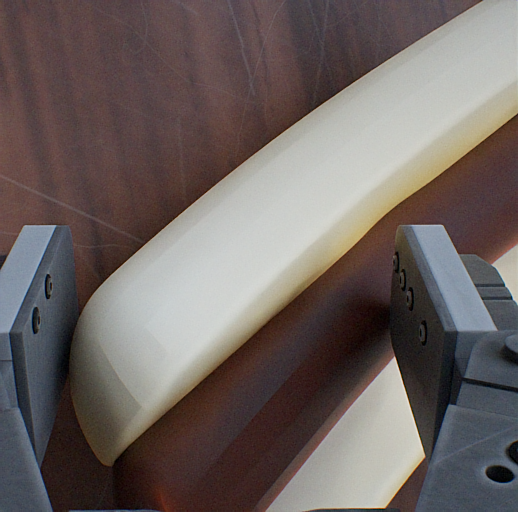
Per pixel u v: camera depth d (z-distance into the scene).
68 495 0.170
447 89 0.161
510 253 0.178
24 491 0.078
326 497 0.147
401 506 0.211
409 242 0.139
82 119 0.169
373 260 0.158
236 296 0.134
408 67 0.167
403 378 0.144
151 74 0.176
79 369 0.134
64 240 0.143
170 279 0.135
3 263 0.141
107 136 0.172
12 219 0.163
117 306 0.133
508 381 0.103
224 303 0.133
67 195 0.168
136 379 0.126
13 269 0.130
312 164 0.152
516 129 0.173
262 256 0.139
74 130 0.169
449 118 0.159
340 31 0.198
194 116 0.181
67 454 0.170
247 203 0.146
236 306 0.133
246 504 0.134
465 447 0.084
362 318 0.153
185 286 0.133
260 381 0.140
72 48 0.168
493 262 0.172
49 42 0.166
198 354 0.128
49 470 0.168
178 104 0.179
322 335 0.148
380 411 0.158
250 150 0.187
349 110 0.161
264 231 0.142
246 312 0.135
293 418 0.141
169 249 0.141
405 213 0.164
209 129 0.183
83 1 0.169
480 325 0.117
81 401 0.134
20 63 0.163
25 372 0.117
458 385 0.115
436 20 0.211
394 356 0.160
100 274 0.172
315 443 0.146
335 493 0.147
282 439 0.139
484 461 0.082
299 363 0.144
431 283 0.127
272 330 0.147
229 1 0.184
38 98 0.165
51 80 0.166
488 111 0.165
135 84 0.174
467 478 0.080
